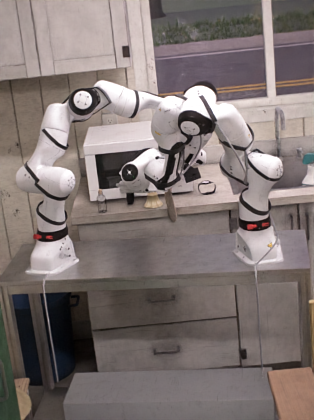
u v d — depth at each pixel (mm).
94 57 3620
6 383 2007
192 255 3185
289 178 3999
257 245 3038
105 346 3763
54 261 3160
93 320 3719
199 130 2839
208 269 3042
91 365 4145
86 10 3560
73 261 3226
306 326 3040
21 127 4051
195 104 2840
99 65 3631
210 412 3296
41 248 3178
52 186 3096
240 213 3103
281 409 2309
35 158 3153
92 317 3715
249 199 3047
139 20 3880
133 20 3879
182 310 3706
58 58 3626
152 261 3169
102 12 3563
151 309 3703
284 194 3530
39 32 3582
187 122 2823
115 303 3693
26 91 3993
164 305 3697
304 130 4066
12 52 3616
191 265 3094
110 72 3965
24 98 4004
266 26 3946
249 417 3282
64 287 3106
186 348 3768
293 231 3315
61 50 3615
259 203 3051
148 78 4025
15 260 3325
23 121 4041
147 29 3947
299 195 3499
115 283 3075
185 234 3587
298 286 3368
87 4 3551
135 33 3899
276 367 3884
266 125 4055
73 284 3097
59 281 3098
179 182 3645
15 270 3224
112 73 3967
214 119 2831
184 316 3716
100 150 3595
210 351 3774
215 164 4067
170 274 3035
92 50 3616
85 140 3674
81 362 4184
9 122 4042
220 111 2858
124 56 3614
